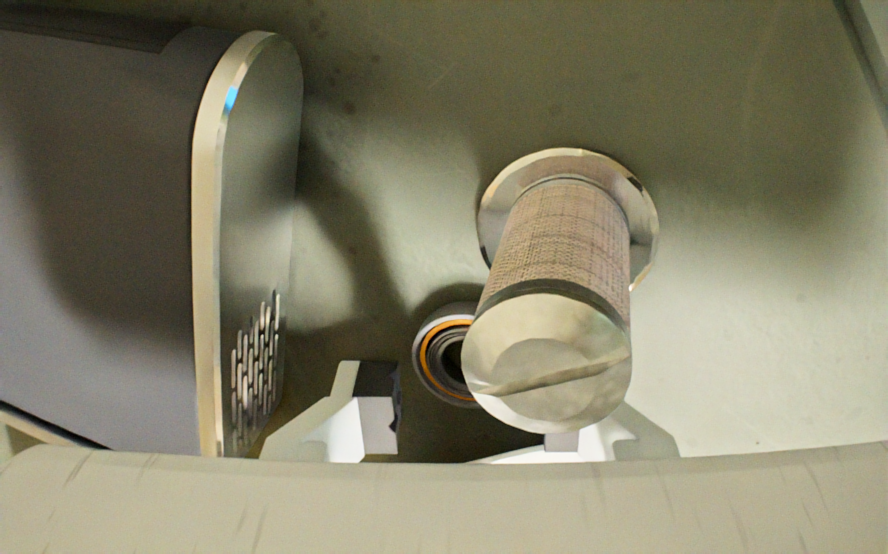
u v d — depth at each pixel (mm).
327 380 211
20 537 108
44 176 146
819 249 158
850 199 151
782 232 159
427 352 188
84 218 149
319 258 191
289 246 188
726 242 163
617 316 119
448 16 153
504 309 117
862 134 143
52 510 115
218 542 110
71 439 190
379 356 202
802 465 120
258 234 163
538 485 121
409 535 112
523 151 164
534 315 115
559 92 156
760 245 162
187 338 158
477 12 151
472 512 116
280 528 113
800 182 152
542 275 122
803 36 137
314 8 158
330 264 191
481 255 176
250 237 159
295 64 157
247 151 145
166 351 162
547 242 133
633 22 145
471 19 152
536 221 144
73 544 108
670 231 165
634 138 157
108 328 163
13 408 194
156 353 163
